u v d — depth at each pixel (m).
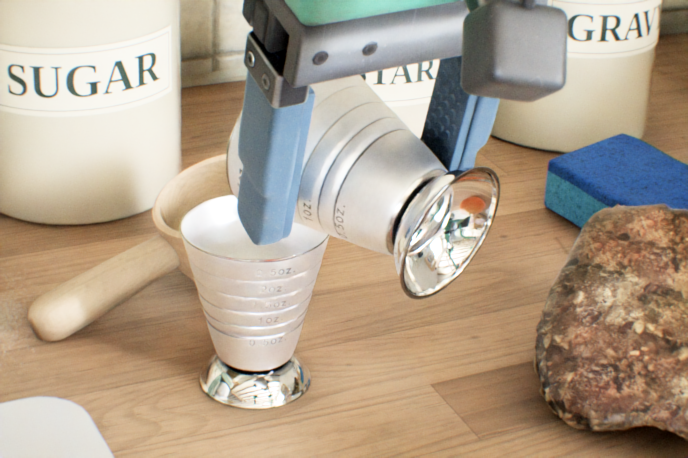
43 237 0.638
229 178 0.416
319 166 0.397
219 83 0.836
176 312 0.579
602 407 0.488
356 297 0.597
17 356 0.541
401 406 0.520
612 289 0.522
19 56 0.611
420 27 0.349
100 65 0.616
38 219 0.647
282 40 0.351
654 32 0.746
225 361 0.518
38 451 0.452
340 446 0.495
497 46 0.285
